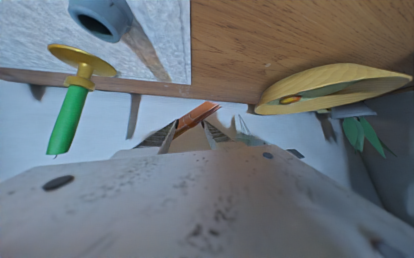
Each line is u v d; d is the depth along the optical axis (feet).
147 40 0.472
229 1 0.352
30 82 0.787
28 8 0.343
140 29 0.422
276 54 0.598
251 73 0.778
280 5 0.368
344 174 2.035
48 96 0.875
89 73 0.575
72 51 0.494
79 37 0.447
